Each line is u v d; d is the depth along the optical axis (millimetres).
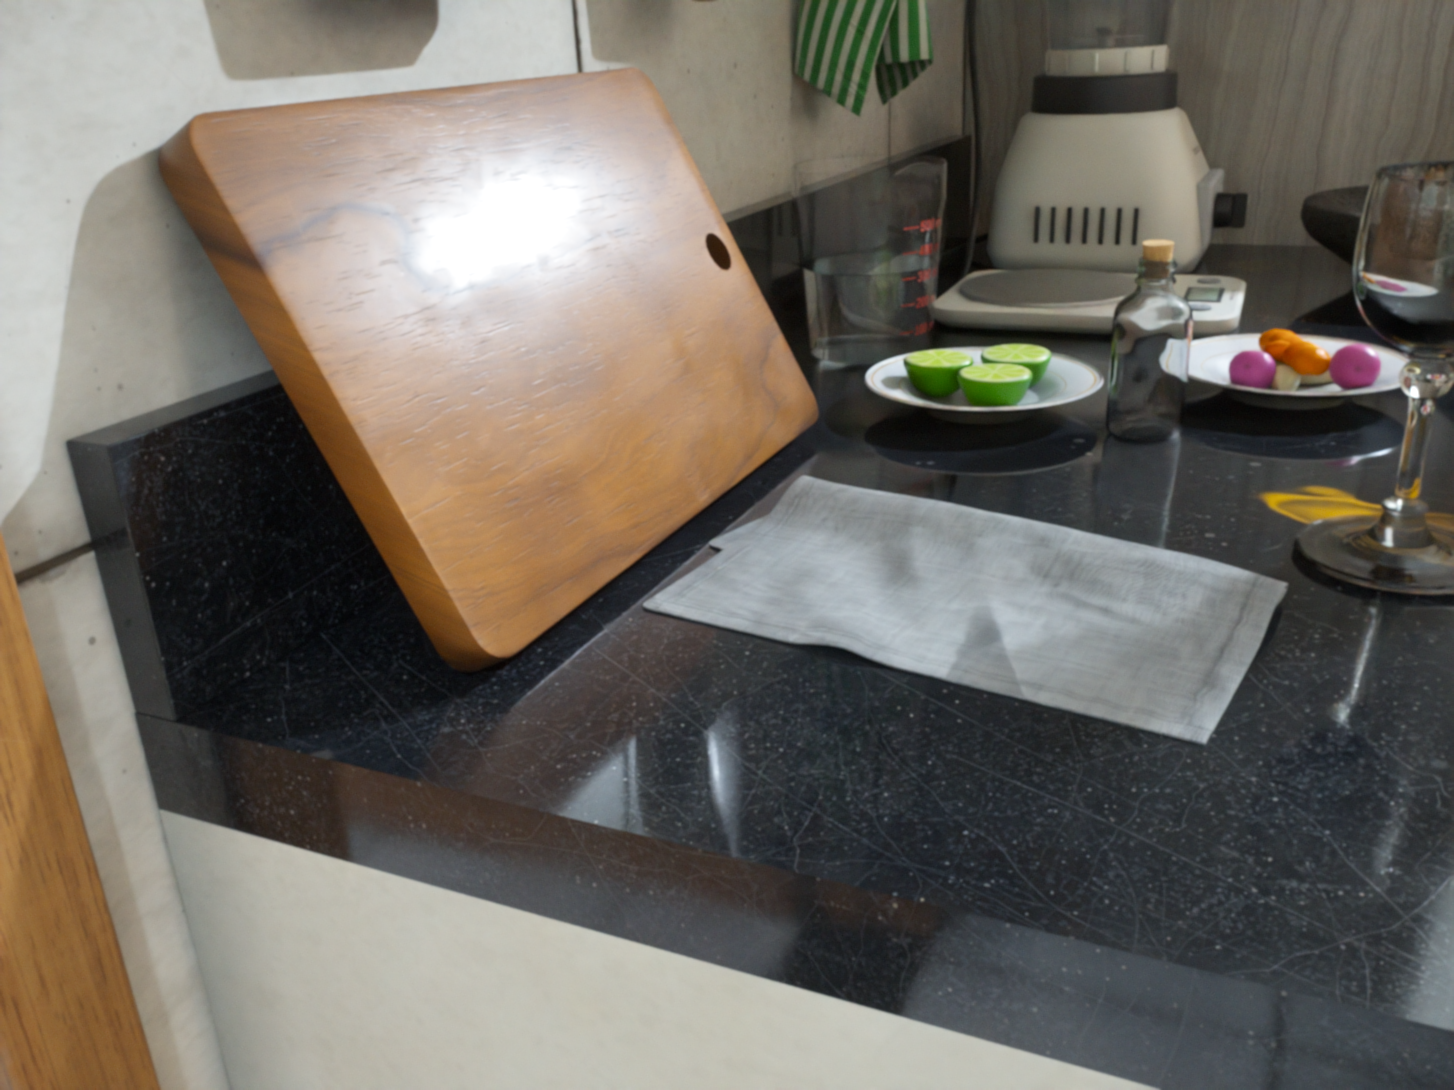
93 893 433
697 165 784
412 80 540
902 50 864
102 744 439
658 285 615
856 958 349
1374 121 1147
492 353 499
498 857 395
